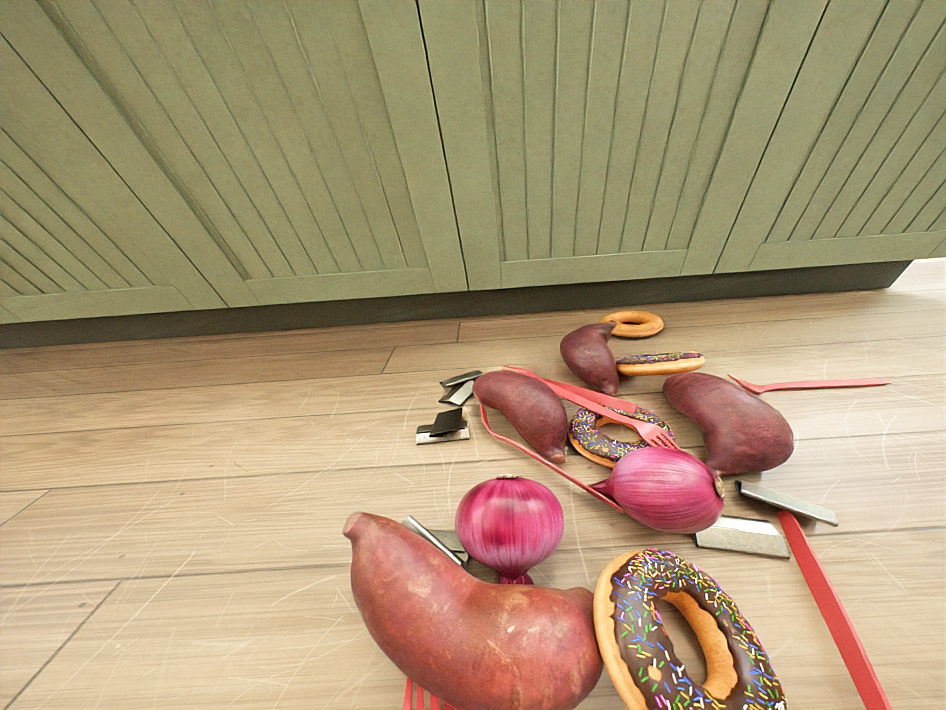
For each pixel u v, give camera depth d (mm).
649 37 379
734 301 680
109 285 574
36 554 272
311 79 392
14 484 345
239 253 543
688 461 232
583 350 415
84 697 189
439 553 202
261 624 216
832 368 438
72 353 663
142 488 328
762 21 373
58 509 312
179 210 486
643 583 175
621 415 330
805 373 432
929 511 254
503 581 215
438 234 528
